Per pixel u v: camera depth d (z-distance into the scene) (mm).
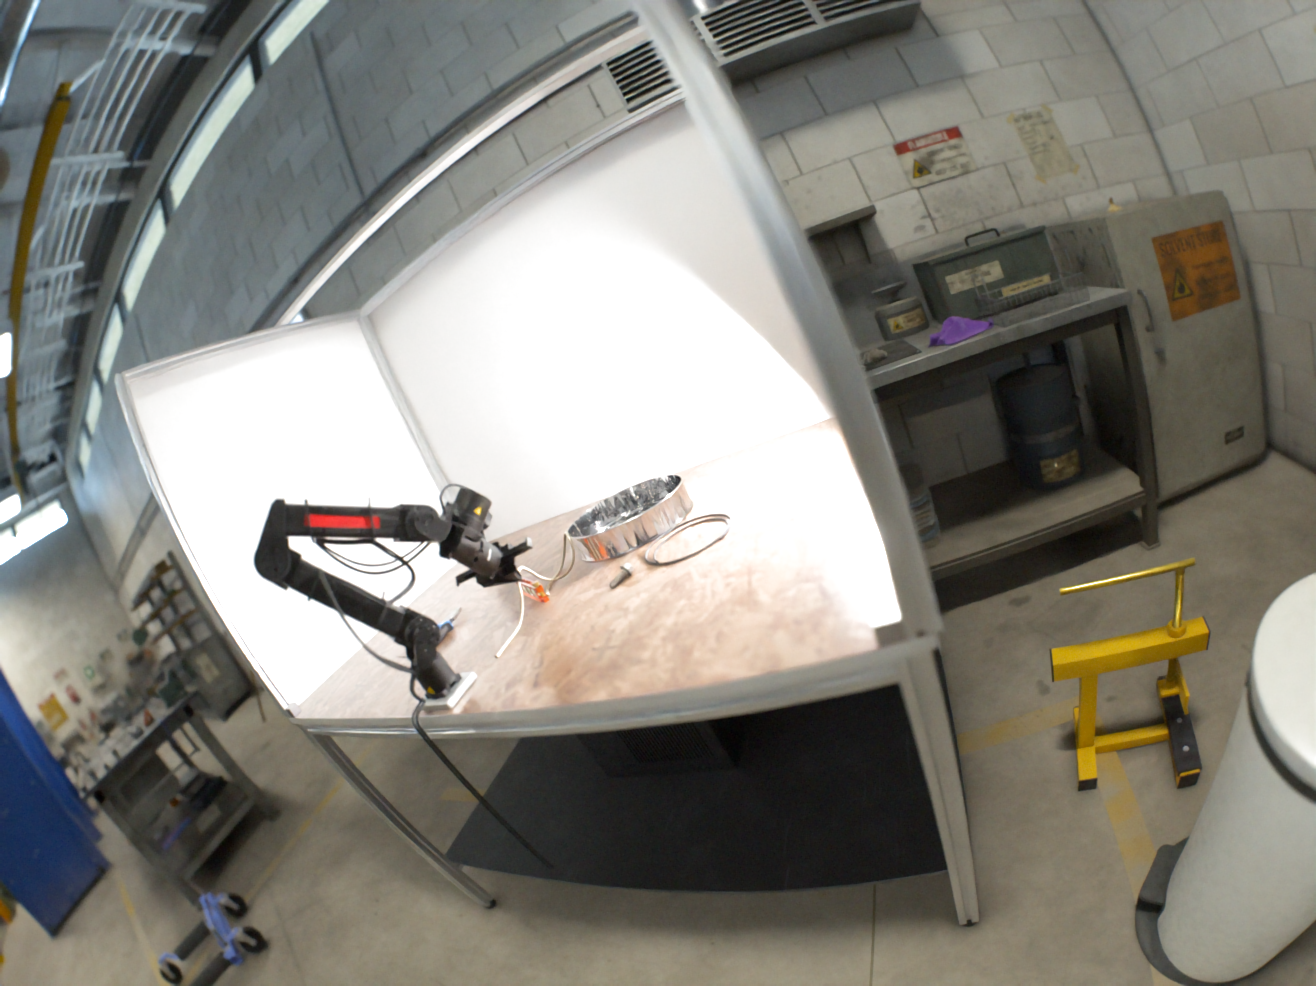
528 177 1242
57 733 3662
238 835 1877
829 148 1727
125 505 4279
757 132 1757
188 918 1177
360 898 1326
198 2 1455
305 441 1273
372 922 1201
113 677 5321
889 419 2107
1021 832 865
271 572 581
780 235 375
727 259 1261
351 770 1050
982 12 1297
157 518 4005
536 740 1632
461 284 1444
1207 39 649
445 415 1641
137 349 3094
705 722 1149
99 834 2072
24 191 1287
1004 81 1421
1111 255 1250
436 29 1718
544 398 1533
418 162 2039
